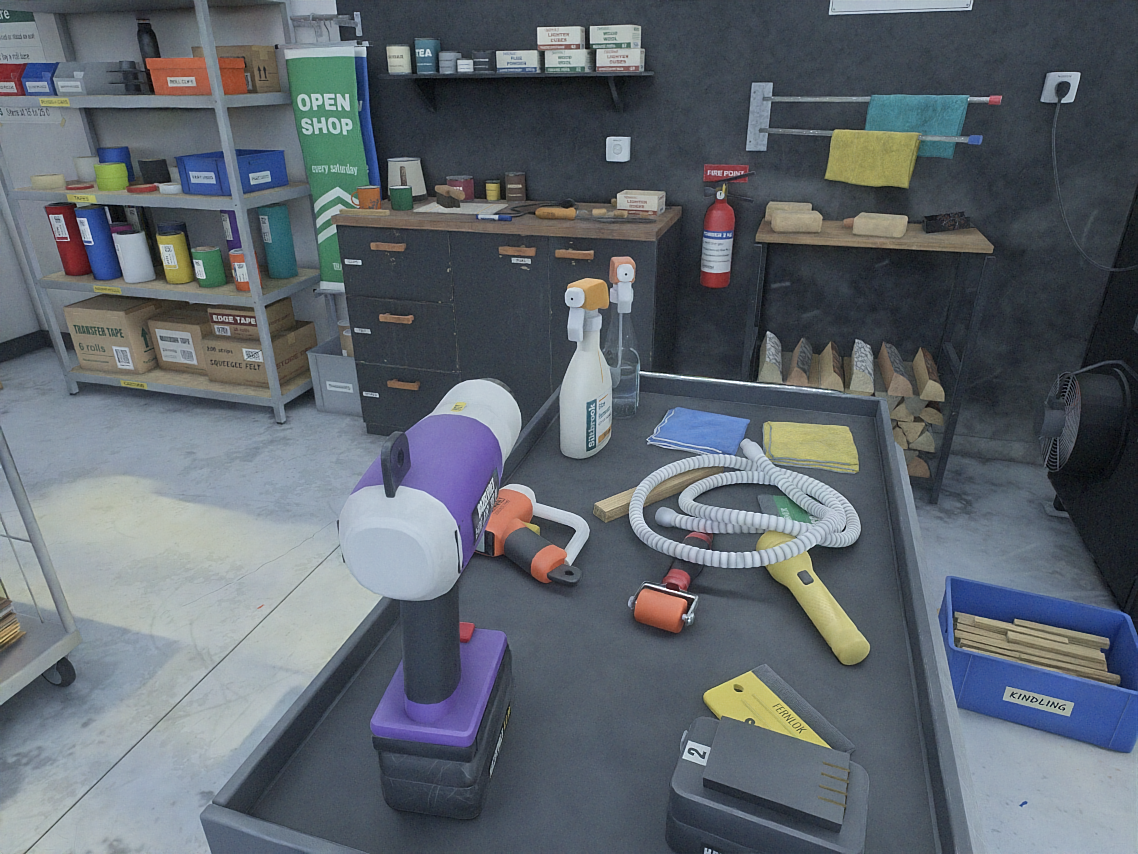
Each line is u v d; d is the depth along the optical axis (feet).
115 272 10.702
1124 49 7.312
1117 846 4.680
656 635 2.314
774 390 3.859
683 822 1.610
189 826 4.878
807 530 2.532
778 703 2.031
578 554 2.710
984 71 7.726
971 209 8.282
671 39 8.486
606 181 9.374
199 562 7.540
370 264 9.023
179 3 9.471
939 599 6.881
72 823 4.908
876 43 7.910
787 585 2.449
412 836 1.712
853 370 8.189
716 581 2.557
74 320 11.153
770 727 1.955
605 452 3.437
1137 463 6.263
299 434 10.219
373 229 8.812
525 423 9.295
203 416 10.800
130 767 5.302
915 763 1.876
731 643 2.278
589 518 2.928
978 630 6.101
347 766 1.888
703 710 2.040
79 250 10.800
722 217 8.692
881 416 3.549
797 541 2.435
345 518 1.422
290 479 9.077
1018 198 8.102
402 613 1.613
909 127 7.657
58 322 13.371
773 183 8.791
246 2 9.452
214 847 1.696
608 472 3.264
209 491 8.835
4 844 4.778
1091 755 5.301
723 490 3.112
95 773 5.260
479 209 9.012
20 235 10.528
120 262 10.387
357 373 9.766
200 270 10.096
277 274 10.575
